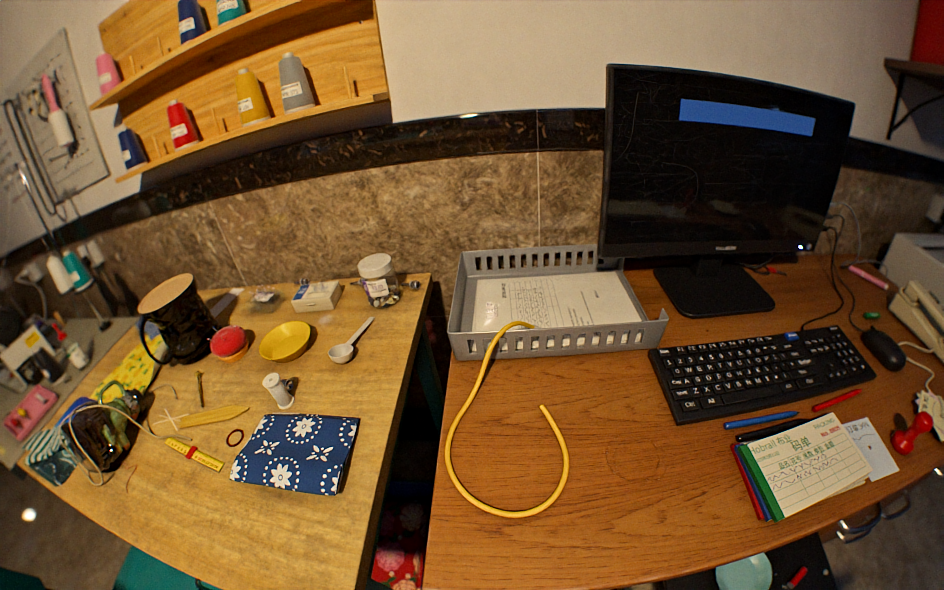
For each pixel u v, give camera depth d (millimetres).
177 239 752
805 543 397
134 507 285
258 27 465
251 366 522
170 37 461
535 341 558
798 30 431
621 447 389
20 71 403
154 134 585
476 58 548
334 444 381
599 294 646
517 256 713
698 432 385
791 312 539
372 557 438
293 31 495
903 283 546
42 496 779
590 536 304
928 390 304
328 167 643
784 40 452
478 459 400
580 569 277
